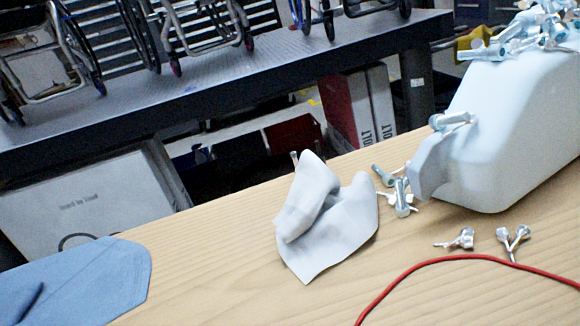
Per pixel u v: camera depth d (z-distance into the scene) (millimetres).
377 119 1791
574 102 362
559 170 407
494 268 314
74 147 1361
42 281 452
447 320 283
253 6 3041
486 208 361
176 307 369
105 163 1451
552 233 332
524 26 353
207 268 411
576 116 374
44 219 1482
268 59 1581
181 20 2974
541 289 286
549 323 261
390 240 377
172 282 405
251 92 1443
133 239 506
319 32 1898
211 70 1702
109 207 1532
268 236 435
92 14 2901
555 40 346
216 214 510
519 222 354
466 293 299
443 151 345
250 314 337
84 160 1536
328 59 1465
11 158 1322
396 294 316
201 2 2030
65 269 478
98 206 1518
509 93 323
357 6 2280
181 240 474
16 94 3757
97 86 1832
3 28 1761
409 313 296
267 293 355
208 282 390
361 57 1497
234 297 361
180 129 3474
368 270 348
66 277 461
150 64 1858
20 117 1611
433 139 341
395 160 517
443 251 345
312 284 350
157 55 1793
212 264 415
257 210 492
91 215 1527
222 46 1717
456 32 2237
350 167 531
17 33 1734
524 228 330
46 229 1502
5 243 1564
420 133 570
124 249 485
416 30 1508
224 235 460
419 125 1792
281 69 1434
